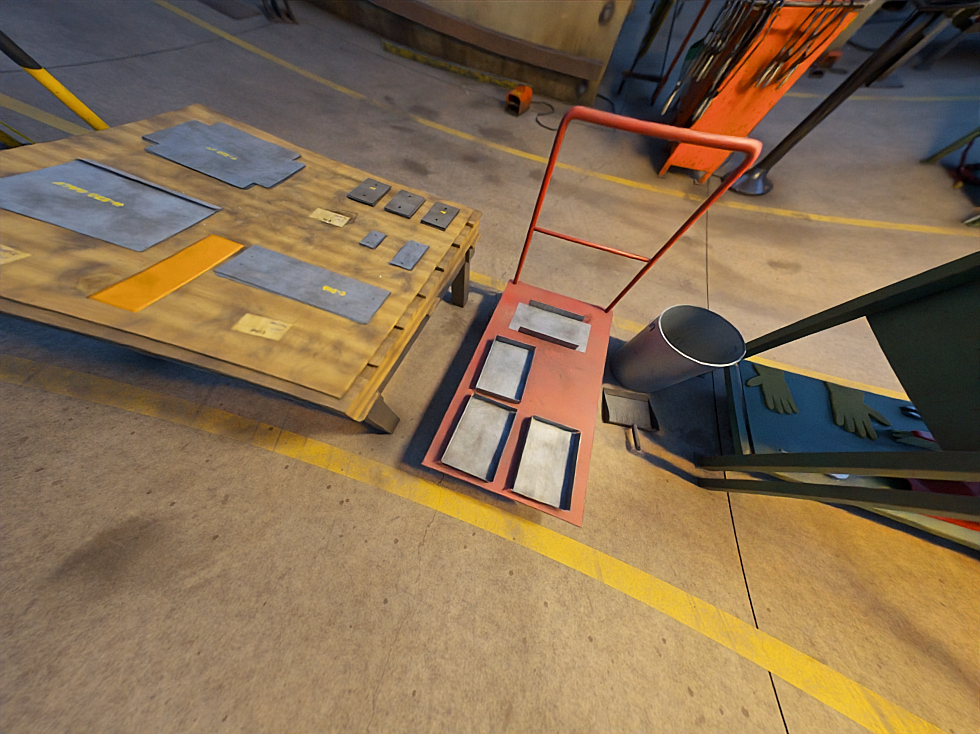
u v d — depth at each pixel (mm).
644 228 2177
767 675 984
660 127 772
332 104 2537
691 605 1029
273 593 929
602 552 1064
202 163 1004
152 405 1167
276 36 2914
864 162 2840
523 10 2833
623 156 2710
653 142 2887
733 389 1268
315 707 842
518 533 1059
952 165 2815
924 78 3728
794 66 1934
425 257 928
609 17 2687
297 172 1066
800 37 1807
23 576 938
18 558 955
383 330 763
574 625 961
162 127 1070
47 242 784
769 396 1255
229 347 692
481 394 1097
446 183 2206
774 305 1857
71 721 832
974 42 4183
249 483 1059
